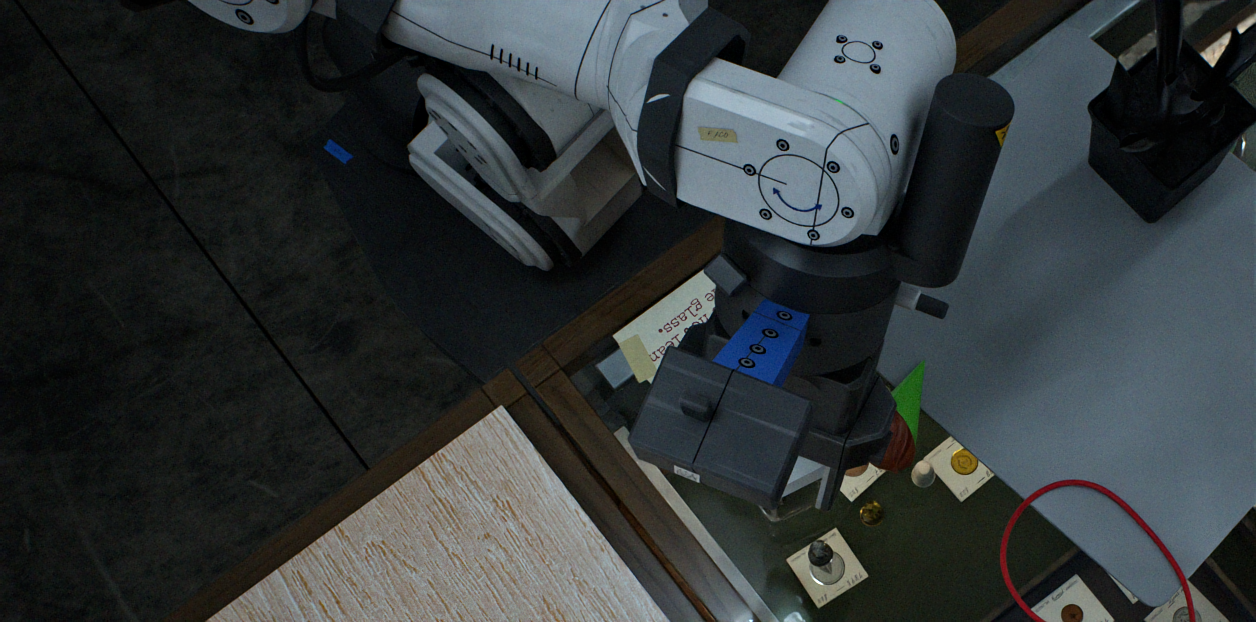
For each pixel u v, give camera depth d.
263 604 0.881
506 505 0.892
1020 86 0.941
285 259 1.901
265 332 1.896
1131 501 0.889
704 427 0.600
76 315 1.888
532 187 1.308
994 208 0.925
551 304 1.709
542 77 0.623
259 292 1.892
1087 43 0.947
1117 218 0.924
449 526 0.890
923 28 0.625
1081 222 0.923
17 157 1.930
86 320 1.886
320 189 1.919
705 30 0.577
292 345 1.879
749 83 0.574
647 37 0.582
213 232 1.908
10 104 1.944
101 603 1.816
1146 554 0.883
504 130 1.226
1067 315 0.912
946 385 0.904
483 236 1.726
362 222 1.730
